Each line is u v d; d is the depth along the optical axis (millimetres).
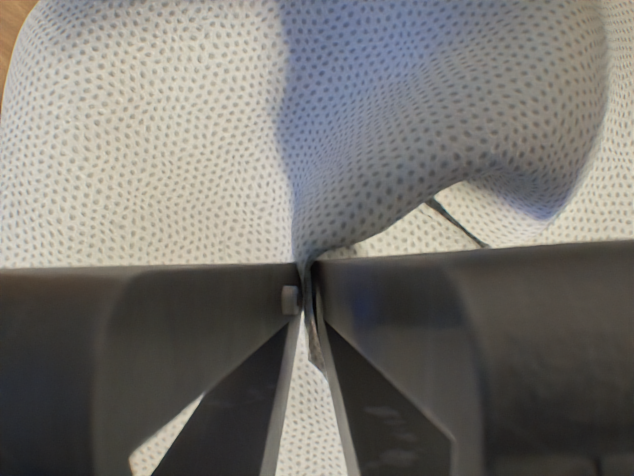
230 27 106
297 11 105
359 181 79
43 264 108
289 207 115
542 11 82
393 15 98
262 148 116
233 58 109
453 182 78
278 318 73
